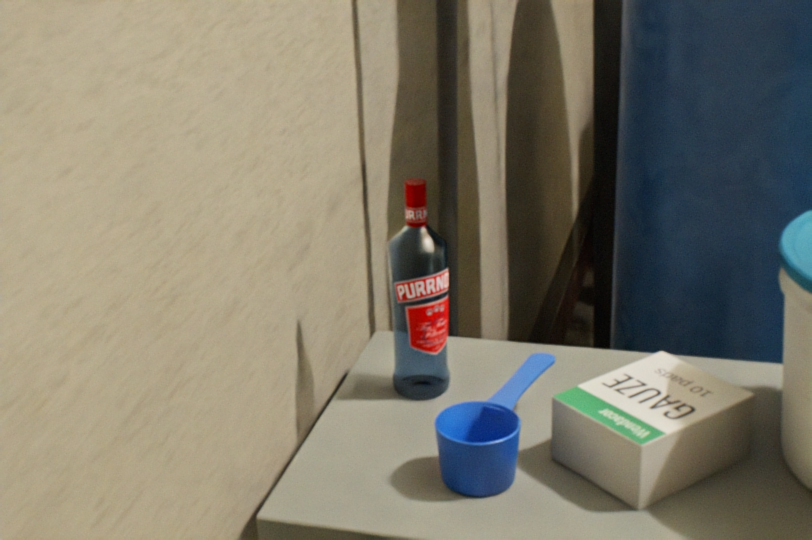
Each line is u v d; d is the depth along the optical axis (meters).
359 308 0.995
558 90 1.981
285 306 0.827
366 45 0.959
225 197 0.715
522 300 1.789
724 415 0.726
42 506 0.545
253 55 0.740
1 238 0.499
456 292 1.001
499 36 1.473
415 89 1.113
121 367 0.607
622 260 1.094
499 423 0.758
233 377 0.748
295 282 0.843
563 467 0.758
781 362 0.992
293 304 0.842
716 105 0.938
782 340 0.984
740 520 0.696
